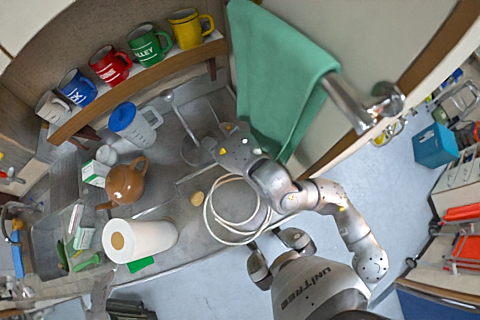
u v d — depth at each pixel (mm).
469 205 675
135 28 320
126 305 863
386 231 1202
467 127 1227
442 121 1471
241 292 1134
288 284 330
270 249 1249
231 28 227
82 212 514
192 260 459
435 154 1111
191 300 1114
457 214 764
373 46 117
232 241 476
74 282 405
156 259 459
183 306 1092
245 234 476
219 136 595
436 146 1079
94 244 472
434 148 1107
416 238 1123
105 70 301
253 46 188
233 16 197
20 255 352
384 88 127
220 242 476
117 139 614
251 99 283
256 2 233
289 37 143
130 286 1141
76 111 350
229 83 699
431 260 837
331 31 153
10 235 390
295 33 142
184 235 486
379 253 238
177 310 1076
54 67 253
